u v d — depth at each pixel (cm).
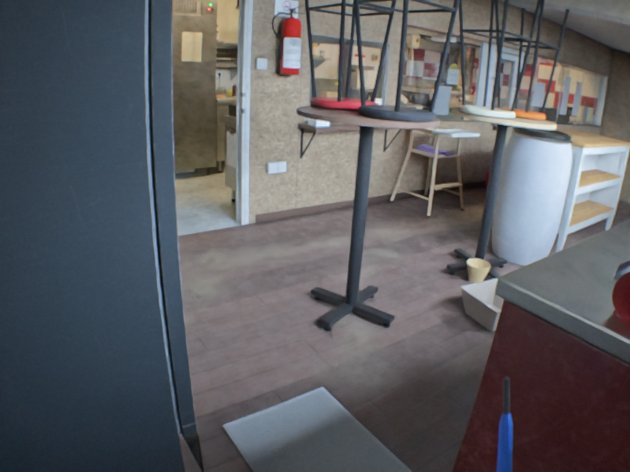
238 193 349.9
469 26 426.8
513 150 291.3
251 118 328.1
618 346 60.3
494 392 82.7
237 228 346.3
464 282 278.0
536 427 74.9
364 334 218.4
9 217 74.9
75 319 89.0
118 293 93.2
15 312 80.6
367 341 212.8
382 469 139.2
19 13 64.1
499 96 266.8
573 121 672.9
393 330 222.9
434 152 391.0
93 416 98.3
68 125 76.4
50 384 89.5
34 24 66.4
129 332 97.6
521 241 298.8
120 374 99.4
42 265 81.5
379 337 216.5
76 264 85.7
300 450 146.0
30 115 71.6
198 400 166.8
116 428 103.2
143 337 100.1
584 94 702.2
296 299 247.8
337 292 258.1
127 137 83.8
